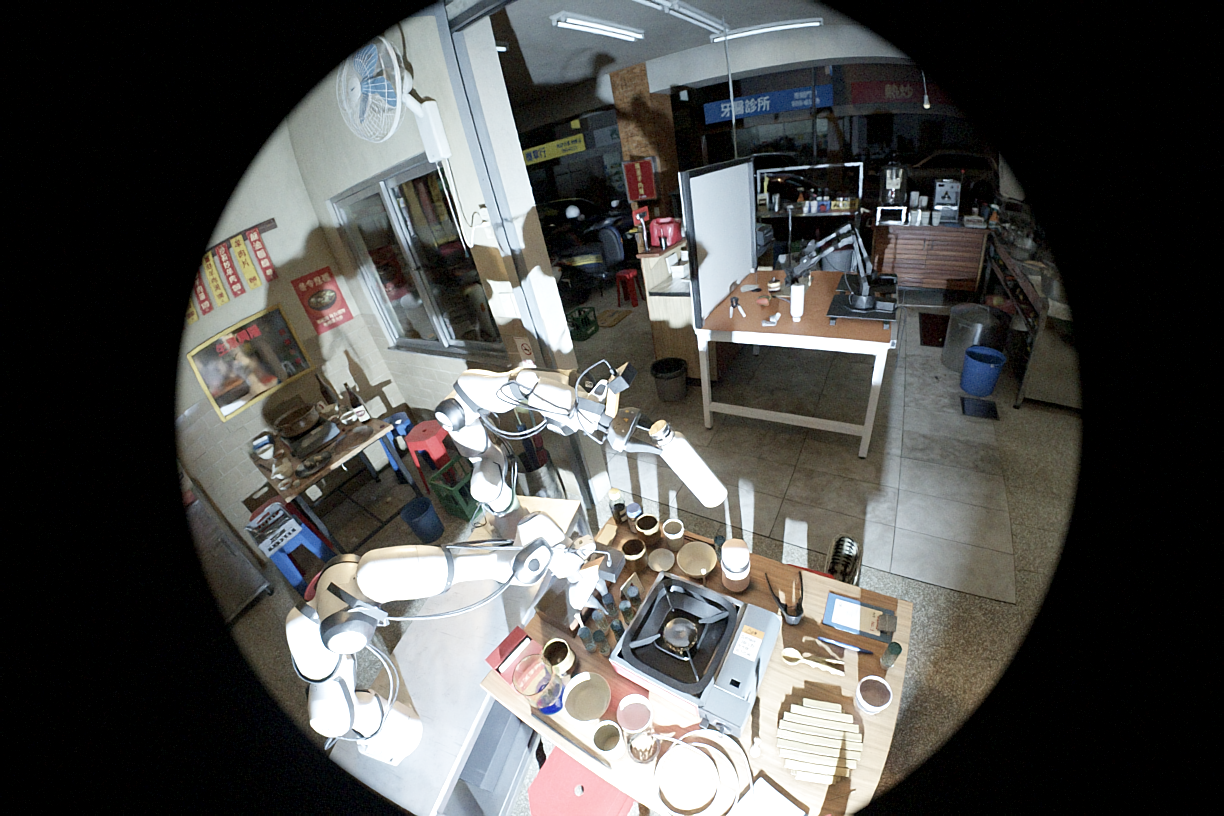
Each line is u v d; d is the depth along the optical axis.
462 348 2.484
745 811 0.660
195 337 1.949
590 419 0.912
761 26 3.431
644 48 3.938
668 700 0.864
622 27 3.056
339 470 2.923
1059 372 2.169
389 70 1.242
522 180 1.591
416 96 1.473
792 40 3.651
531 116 5.766
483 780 1.143
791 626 0.973
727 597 0.990
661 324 3.308
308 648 0.683
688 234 2.189
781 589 1.065
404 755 0.947
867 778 0.654
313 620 0.695
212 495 2.161
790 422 2.535
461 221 1.754
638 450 0.907
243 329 2.210
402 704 1.036
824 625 0.956
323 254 2.561
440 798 0.856
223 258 1.985
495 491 1.351
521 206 1.615
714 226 2.516
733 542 1.032
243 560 2.064
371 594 0.711
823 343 2.143
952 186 3.508
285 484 1.947
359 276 2.602
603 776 0.766
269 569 2.446
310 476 1.982
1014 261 2.443
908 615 0.923
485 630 1.270
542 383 0.935
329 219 2.383
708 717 0.790
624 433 0.901
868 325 2.149
